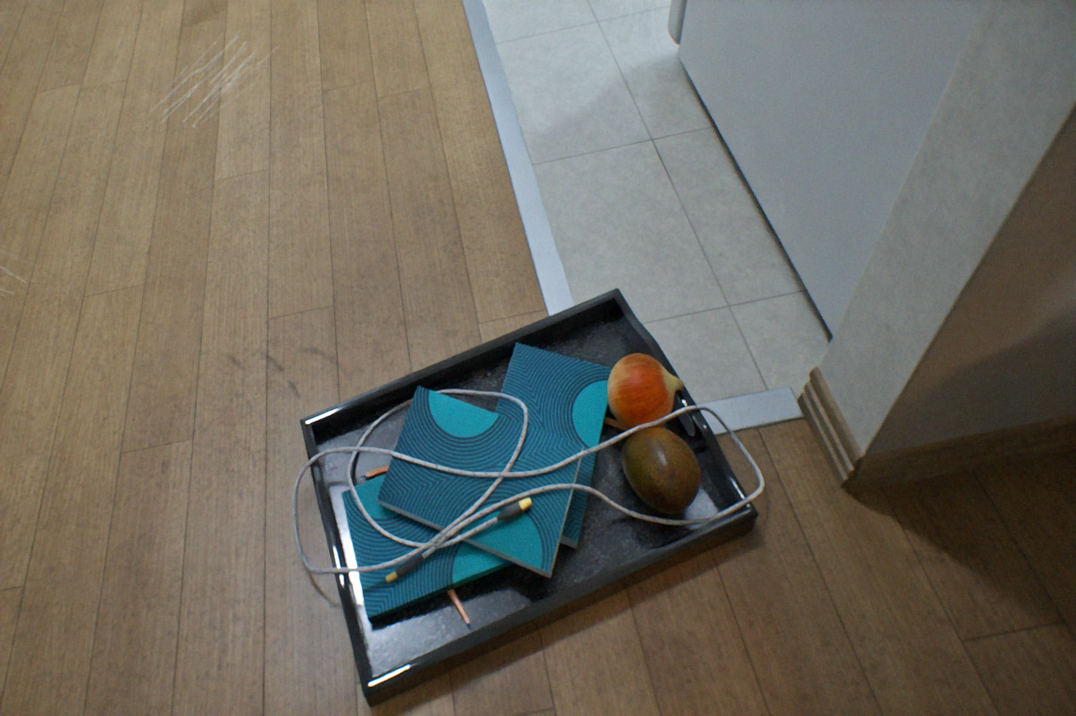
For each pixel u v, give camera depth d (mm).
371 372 975
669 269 1001
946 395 690
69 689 794
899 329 669
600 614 760
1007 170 524
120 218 1226
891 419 709
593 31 1333
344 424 923
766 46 922
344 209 1160
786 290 954
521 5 1413
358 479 880
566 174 1134
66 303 1130
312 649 782
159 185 1260
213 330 1056
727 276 981
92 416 1000
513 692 730
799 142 878
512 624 733
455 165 1182
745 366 900
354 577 812
